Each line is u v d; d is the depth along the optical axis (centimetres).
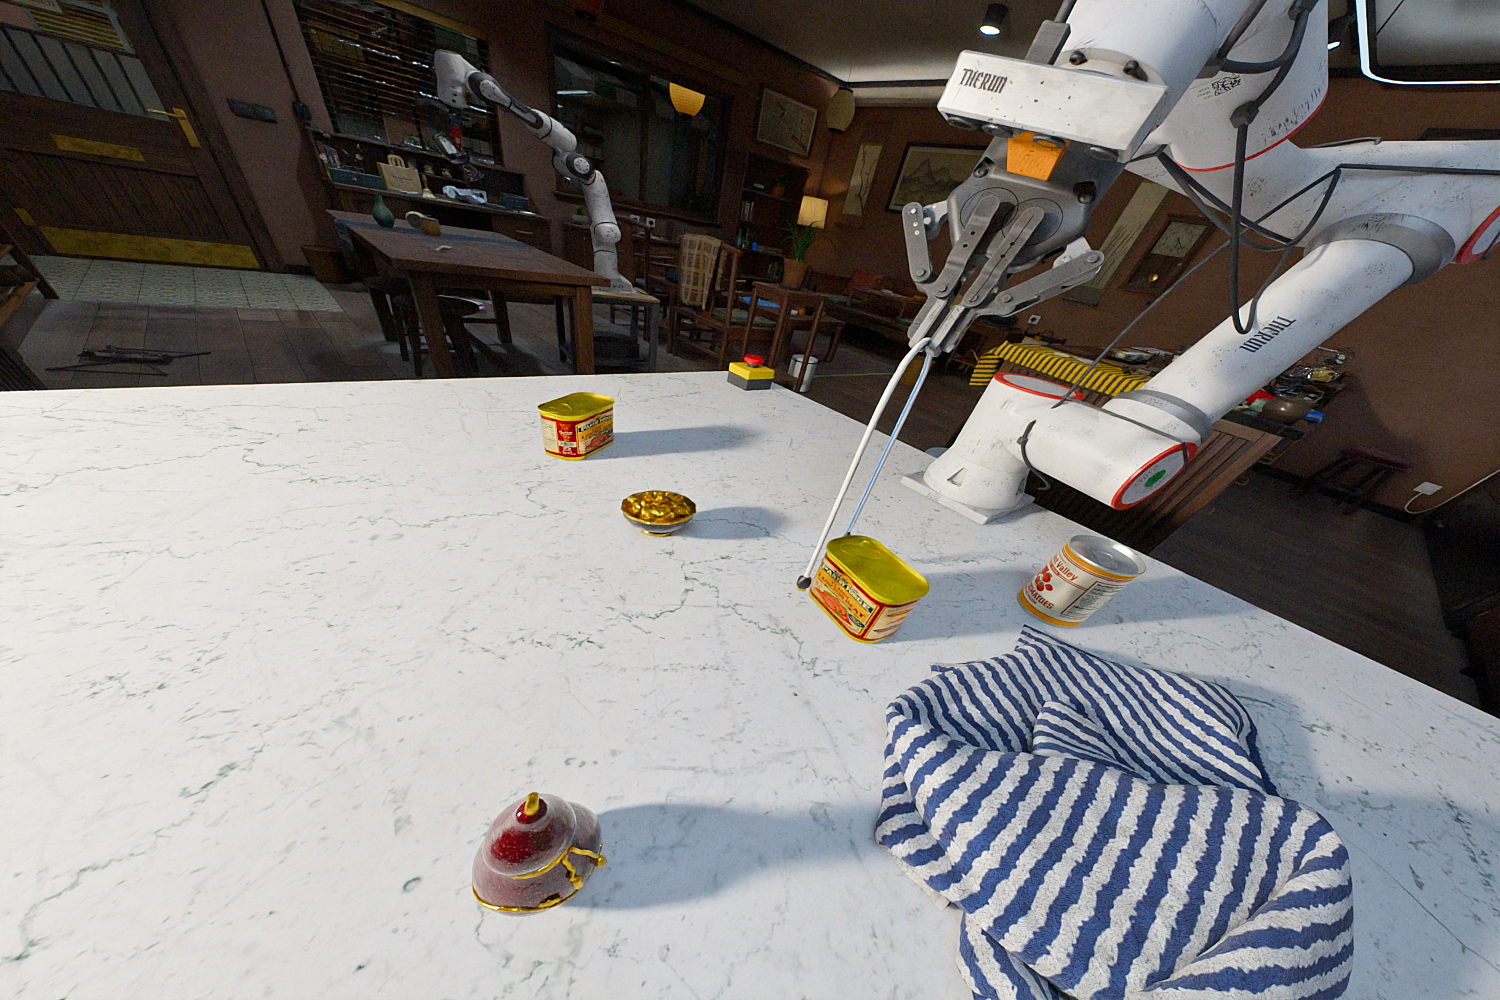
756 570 50.5
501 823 20.7
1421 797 40.4
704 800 29.8
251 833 24.5
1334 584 221.6
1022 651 42.9
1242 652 53.7
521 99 363.7
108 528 39.7
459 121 185.9
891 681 40.8
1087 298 408.0
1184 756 38.6
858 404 332.2
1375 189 48.2
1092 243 393.8
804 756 33.5
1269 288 52.1
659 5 372.5
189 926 21.3
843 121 461.4
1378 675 54.6
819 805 30.8
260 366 214.1
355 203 313.2
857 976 24.0
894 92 461.3
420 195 343.8
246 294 296.7
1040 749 34.7
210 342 226.3
